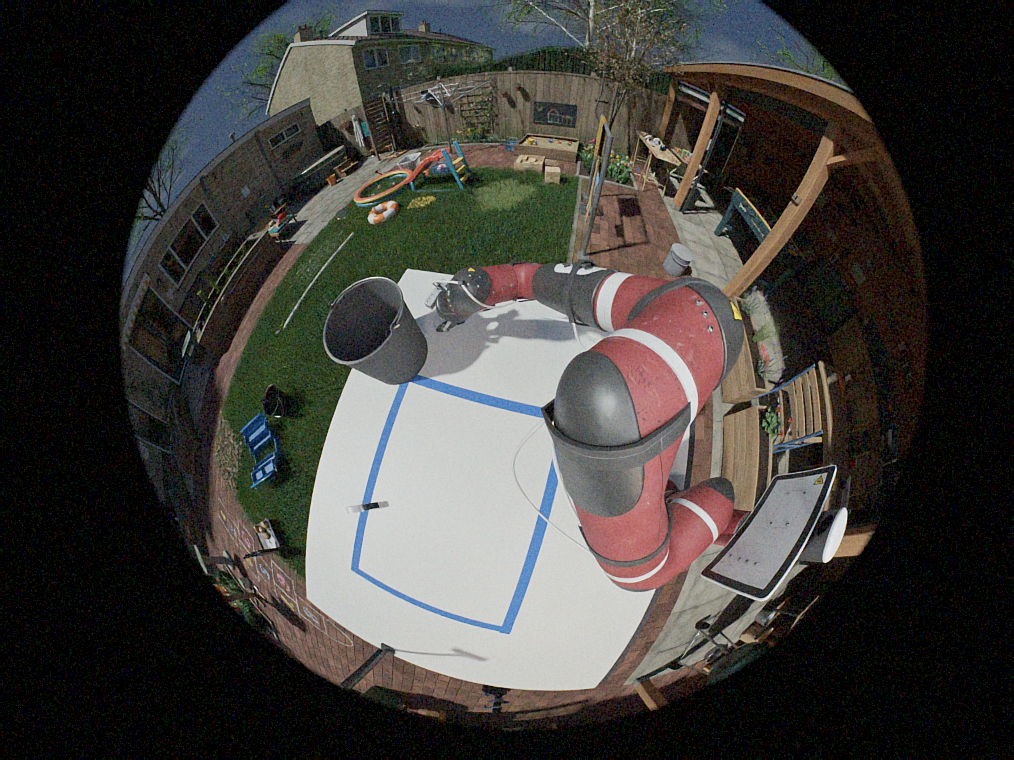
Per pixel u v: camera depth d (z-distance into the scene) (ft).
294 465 3.703
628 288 0.851
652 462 0.372
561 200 9.041
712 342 0.466
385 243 7.850
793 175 6.954
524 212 8.284
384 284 2.124
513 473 0.982
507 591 1.293
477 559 1.497
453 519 1.719
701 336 0.466
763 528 0.434
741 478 3.059
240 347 5.417
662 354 0.431
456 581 1.326
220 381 4.385
